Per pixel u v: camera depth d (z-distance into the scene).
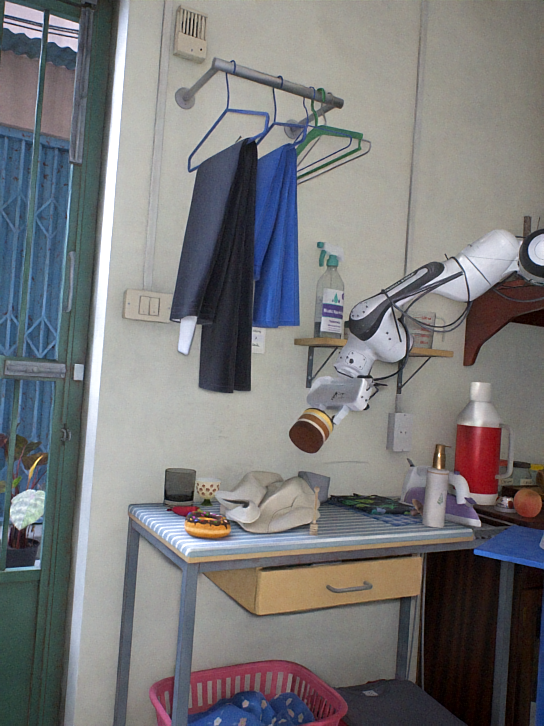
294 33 1.883
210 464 1.772
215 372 1.450
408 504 1.904
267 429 1.857
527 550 1.371
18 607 1.726
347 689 1.887
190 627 1.284
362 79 2.002
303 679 1.741
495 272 1.451
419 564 1.546
